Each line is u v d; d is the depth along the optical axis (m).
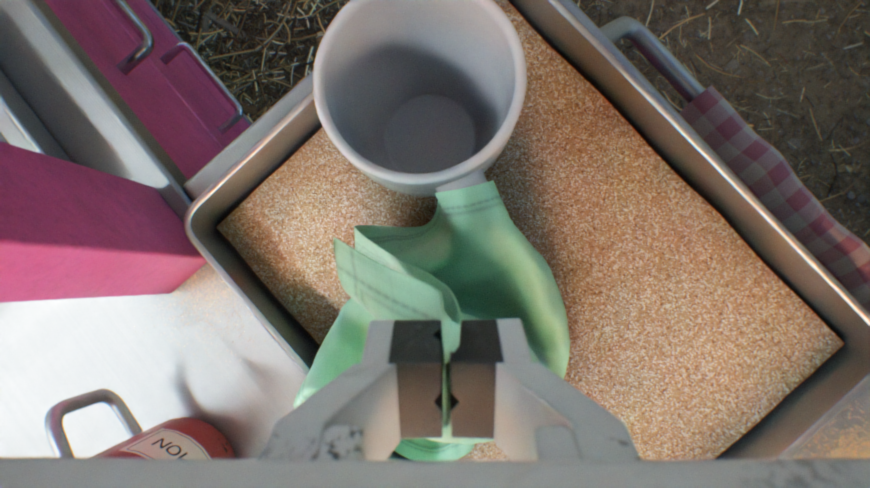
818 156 1.194
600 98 0.309
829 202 1.187
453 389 0.100
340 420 0.086
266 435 0.331
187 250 0.314
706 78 1.223
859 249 0.344
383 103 0.298
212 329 0.337
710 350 0.300
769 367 0.296
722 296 0.300
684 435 0.297
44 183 0.231
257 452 0.330
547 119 0.312
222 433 0.333
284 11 1.309
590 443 0.077
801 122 1.201
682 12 1.235
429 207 0.314
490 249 0.219
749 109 1.212
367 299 0.129
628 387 0.301
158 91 0.542
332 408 0.086
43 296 0.230
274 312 0.309
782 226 0.270
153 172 0.345
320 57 0.217
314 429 0.081
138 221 0.285
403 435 0.105
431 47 0.270
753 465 0.063
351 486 0.062
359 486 0.062
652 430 0.297
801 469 0.062
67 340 0.344
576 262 0.307
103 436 0.339
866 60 1.197
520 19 0.316
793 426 0.275
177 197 0.343
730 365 0.298
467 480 0.063
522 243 0.227
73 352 0.343
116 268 0.257
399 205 0.316
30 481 0.064
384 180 0.218
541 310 0.254
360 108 0.277
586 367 0.304
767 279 0.299
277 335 0.288
